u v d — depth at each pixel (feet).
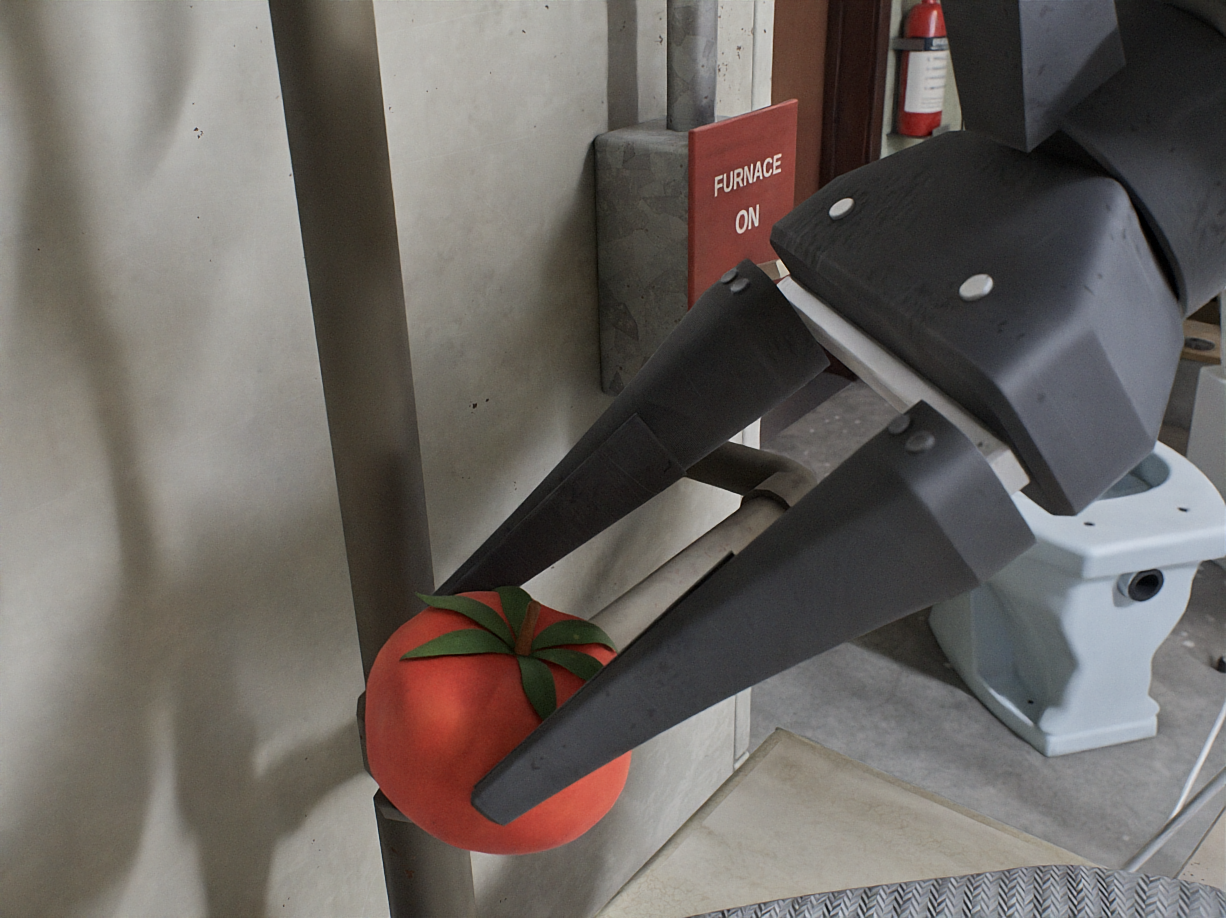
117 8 0.902
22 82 0.860
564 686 0.769
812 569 0.648
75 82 0.891
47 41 0.867
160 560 1.060
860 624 0.672
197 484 1.070
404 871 1.087
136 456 1.013
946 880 1.343
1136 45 0.694
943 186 0.766
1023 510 5.556
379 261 0.846
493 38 1.222
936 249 0.721
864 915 1.292
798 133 9.257
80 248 0.927
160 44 0.937
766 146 1.399
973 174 0.754
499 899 1.647
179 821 1.154
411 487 0.931
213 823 1.189
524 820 0.744
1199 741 6.008
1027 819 5.550
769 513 1.486
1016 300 0.643
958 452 0.620
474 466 1.370
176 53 0.949
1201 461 7.451
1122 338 0.644
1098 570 5.296
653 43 1.435
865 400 9.912
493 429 1.380
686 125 1.379
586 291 1.454
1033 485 0.669
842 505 0.643
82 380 0.956
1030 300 0.637
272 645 1.192
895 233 0.762
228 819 1.204
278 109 1.038
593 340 1.491
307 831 1.302
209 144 0.993
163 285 0.993
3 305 0.890
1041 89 0.681
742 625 0.667
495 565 0.886
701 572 1.373
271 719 1.216
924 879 1.355
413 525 0.943
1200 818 5.529
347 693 1.297
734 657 0.680
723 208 1.358
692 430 0.883
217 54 0.978
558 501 0.876
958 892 1.321
